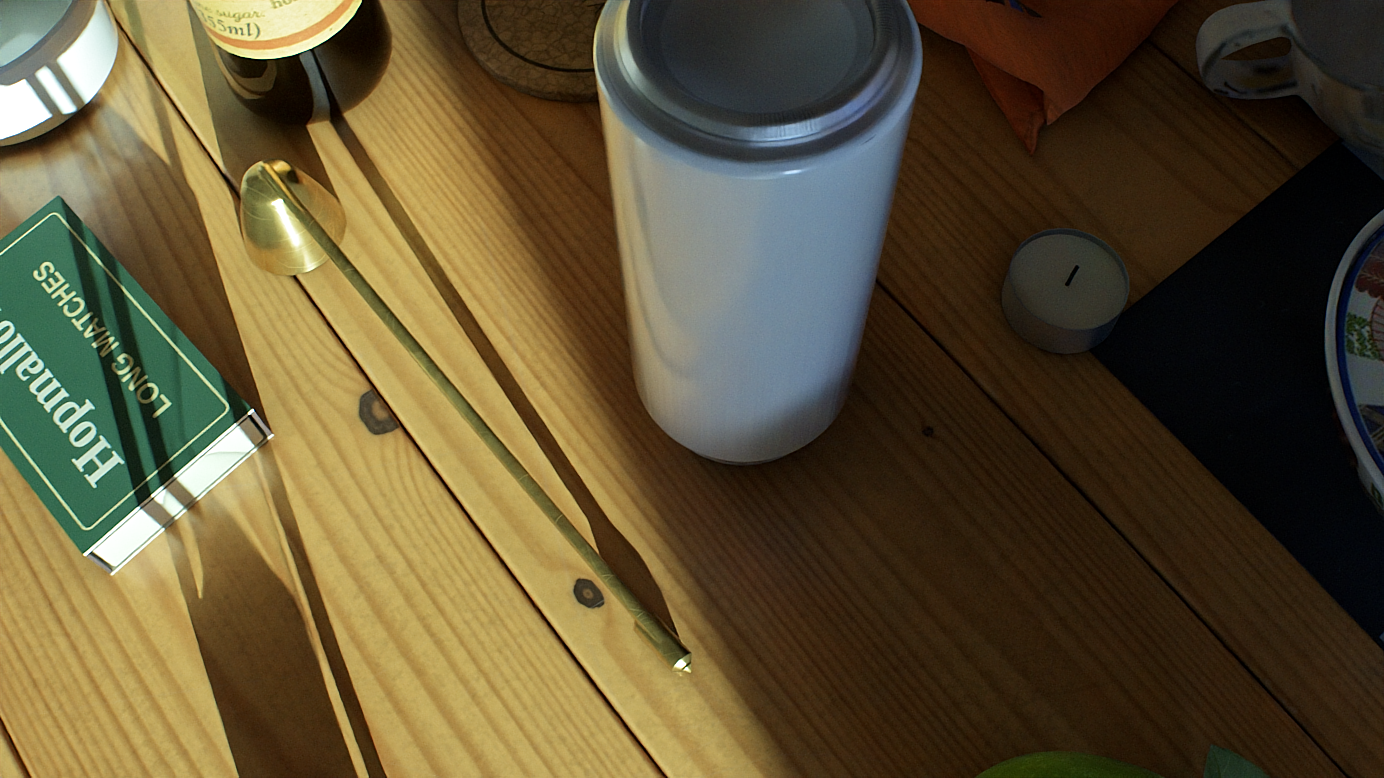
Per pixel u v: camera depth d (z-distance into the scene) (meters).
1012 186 0.426
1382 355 0.324
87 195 0.431
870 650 0.358
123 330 0.383
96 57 0.438
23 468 0.363
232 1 0.380
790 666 0.356
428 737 0.348
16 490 0.382
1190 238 0.417
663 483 0.381
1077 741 0.345
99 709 0.351
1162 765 0.342
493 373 0.398
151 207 0.428
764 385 0.320
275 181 0.381
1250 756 0.342
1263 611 0.360
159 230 0.424
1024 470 0.381
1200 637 0.357
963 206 0.423
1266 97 0.430
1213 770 0.336
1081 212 0.422
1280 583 0.364
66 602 0.366
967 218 0.421
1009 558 0.369
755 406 0.331
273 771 0.344
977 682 0.353
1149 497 0.377
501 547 0.373
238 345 0.403
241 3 0.381
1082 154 0.432
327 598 0.366
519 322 0.406
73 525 0.355
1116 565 0.368
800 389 0.328
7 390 0.375
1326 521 0.371
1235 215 0.421
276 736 0.348
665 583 0.367
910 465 0.382
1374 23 0.441
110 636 0.361
